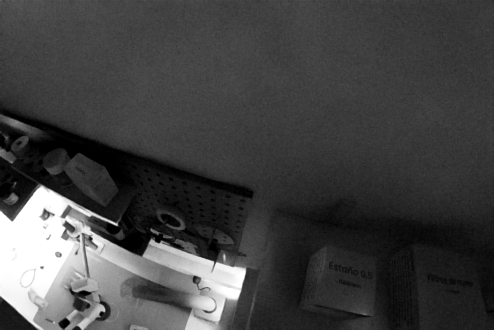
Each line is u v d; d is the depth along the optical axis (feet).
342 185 0.900
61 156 1.056
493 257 0.994
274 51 0.557
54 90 0.869
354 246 0.998
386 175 0.790
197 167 1.054
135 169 1.117
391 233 1.104
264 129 0.780
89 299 2.118
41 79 0.824
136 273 2.999
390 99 0.562
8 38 0.638
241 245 1.736
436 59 0.428
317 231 1.035
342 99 0.613
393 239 1.046
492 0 0.264
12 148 1.054
